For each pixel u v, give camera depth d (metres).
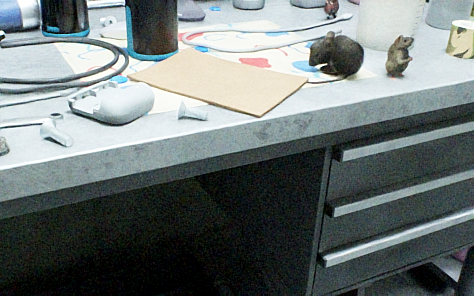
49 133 0.597
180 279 1.382
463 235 1.087
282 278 1.009
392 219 0.958
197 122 0.657
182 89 0.732
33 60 0.830
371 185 0.892
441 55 0.914
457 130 0.903
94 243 1.381
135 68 0.809
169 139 0.624
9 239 1.268
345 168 0.846
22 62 0.820
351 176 0.860
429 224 0.995
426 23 1.092
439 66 0.865
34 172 0.568
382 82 0.795
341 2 1.228
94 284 1.266
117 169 0.611
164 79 0.761
